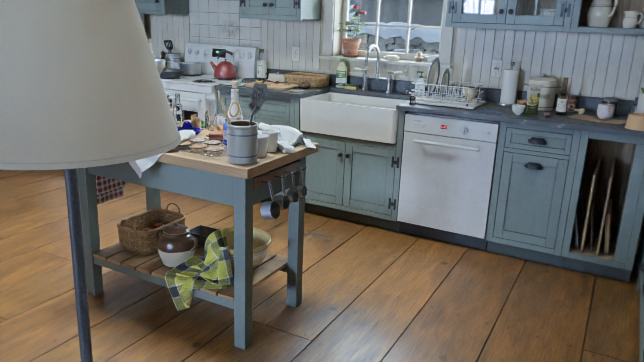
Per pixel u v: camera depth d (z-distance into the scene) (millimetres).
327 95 4437
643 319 2582
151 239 2932
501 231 3630
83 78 884
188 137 2628
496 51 3964
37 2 860
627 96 3647
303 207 2851
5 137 857
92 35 895
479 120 3583
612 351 2681
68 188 1063
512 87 3834
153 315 2846
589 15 3500
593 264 3481
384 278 3333
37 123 861
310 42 4637
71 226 1084
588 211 3384
